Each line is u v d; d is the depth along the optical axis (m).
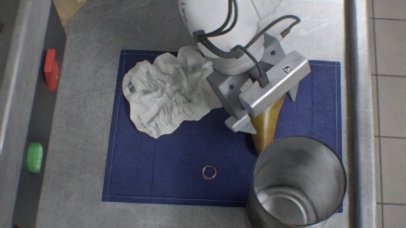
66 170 0.909
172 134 0.928
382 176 1.826
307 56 0.979
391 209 1.788
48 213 0.885
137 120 0.928
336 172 0.727
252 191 0.707
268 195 0.889
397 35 2.005
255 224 0.776
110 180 0.901
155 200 0.890
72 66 0.974
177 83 0.945
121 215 0.884
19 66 0.459
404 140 1.868
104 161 0.914
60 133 0.931
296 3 1.016
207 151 0.918
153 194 0.893
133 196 0.892
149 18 1.006
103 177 0.905
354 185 0.899
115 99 0.950
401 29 2.014
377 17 2.031
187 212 0.885
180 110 0.930
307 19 1.004
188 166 0.909
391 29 2.014
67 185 0.901
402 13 2.037
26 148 0.513
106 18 1.006
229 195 0.892
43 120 0.558
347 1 1.017
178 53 0.952
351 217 0.881
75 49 0.985
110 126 0.935
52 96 0.583
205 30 0.756
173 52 0.980
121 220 0.881
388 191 1.808
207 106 0.928
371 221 0.848
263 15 0.767
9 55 0.459
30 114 0.519
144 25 1.001
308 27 0.999
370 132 0.898
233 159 0.913
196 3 0.742
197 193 0.894
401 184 1.816
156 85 0.940
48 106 0.571
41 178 0.561
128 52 0.980
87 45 0.988
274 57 0.834
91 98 0.953
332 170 0.738
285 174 0.848
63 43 0.611
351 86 0.959
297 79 0.783
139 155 0.916
